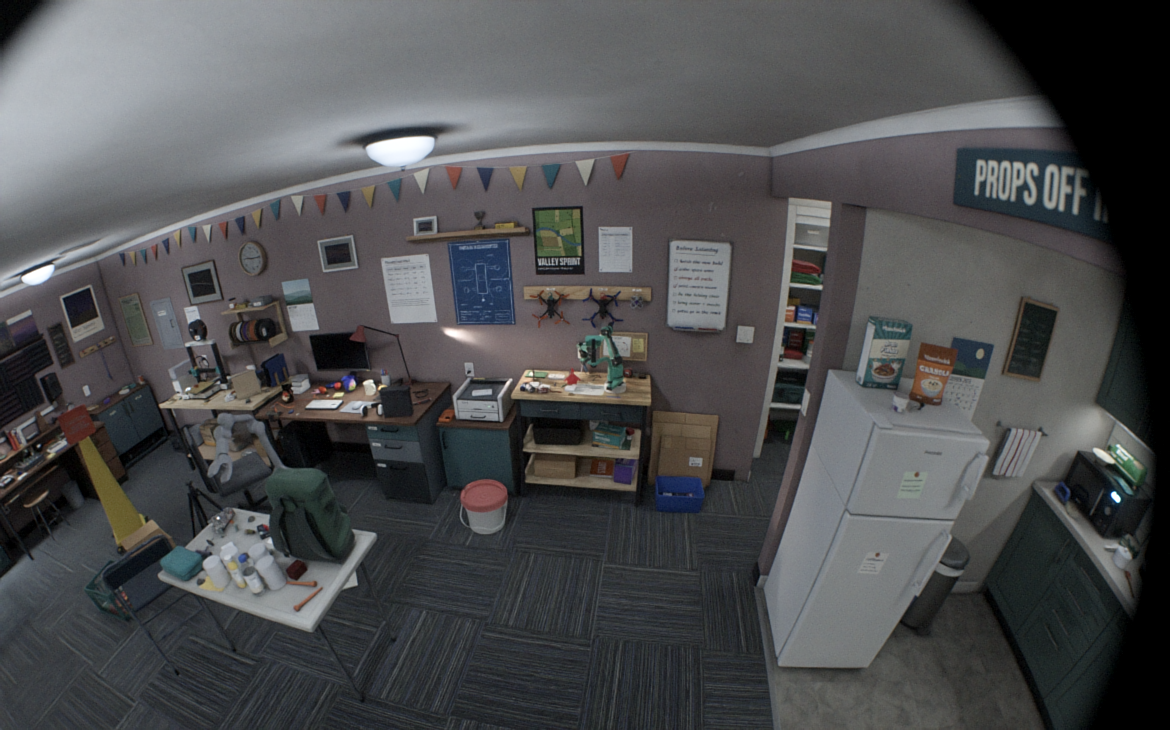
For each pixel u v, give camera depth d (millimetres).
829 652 1901
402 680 2254
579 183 2698
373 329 3372
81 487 3970
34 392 3467
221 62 528
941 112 674
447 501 3591
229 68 565
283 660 2364
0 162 464
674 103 1275
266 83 703
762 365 2985
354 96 965
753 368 3016
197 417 4806
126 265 3934
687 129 1844
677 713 1960
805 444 2039
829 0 370
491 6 527
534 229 2930
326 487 1859
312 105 964
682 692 2053
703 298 2866
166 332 4259
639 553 2933
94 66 354
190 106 687
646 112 1474
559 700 2102
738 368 3049
